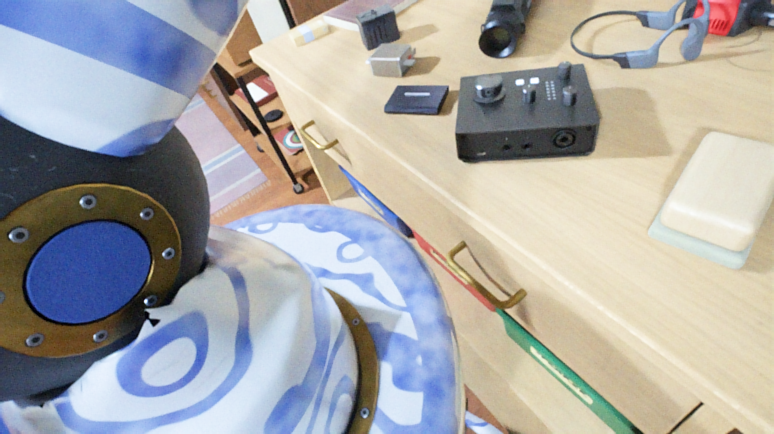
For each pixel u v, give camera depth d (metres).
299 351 0.166
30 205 0.089
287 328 0.163
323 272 0.304
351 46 0.692
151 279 0.117
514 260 0.392
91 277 0.103
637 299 0.292
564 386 0.639
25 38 0.086
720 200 0.283
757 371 0.246
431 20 0.689
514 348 0.704
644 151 0.385
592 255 0.324
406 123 0.504
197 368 0.133
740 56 0.445
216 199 1.850
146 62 0.103
